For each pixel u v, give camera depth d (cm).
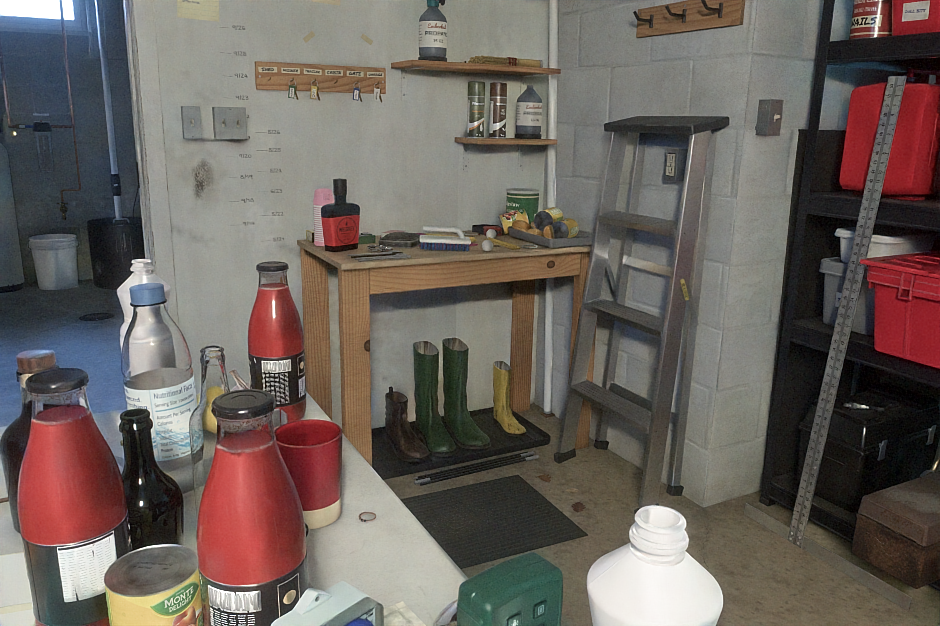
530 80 295.0
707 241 230.9
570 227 266.9
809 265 239.1
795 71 218.4
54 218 544.7
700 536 227.4
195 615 63.5
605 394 256.7
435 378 283.7
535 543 221.2
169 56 233.0
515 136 288.5
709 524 234.4
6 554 82.1
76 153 537.6
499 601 44.0
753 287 231.1
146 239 248.7
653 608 40.5
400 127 274.2
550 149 295.5
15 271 518.6
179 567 63.7
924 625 187.6
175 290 249.1
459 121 284.8
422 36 258.3
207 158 245.3
